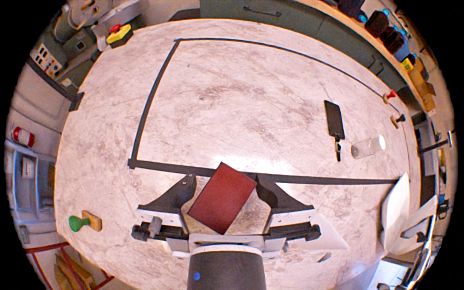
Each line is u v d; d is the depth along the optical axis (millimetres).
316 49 300
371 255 187
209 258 72
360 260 186
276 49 279
